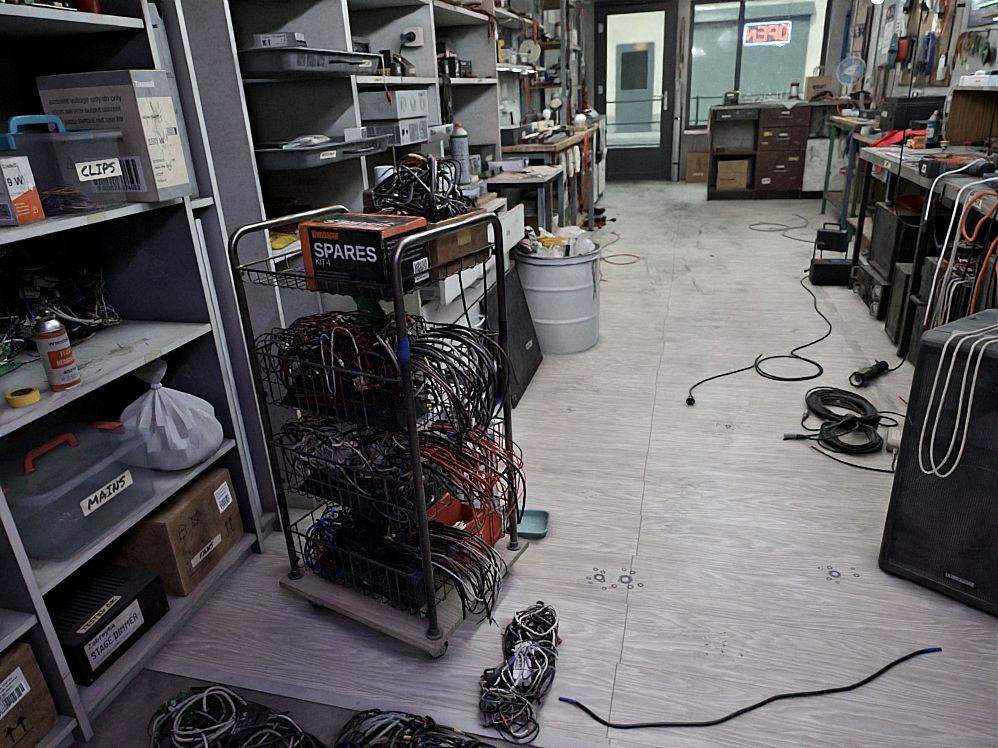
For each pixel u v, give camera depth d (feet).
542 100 22.118
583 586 5.721
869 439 7.704
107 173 4.420
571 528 6.486
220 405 5.800
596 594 5.623
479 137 12.978
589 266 10.413
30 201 4.059
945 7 15.133
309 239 4.140
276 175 7.888
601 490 7.073
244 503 6.159
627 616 5.372
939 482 5.218
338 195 7.782
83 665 4.622
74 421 5.640
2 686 4.018
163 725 4.646
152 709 4.775
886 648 4.945
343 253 4.041
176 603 5.432
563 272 10.268
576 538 6.338
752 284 13.932
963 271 7.585
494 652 5.094
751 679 4.748
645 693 4.683
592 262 10.441
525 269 10.501
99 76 4.508
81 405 5.697
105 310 5.389
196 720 4.522
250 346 4.767
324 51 5.898
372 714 4.469
